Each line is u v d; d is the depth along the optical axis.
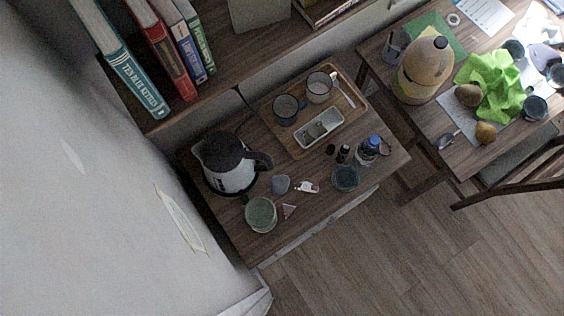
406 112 1.441
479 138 1.376
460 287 2.018
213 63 0.750
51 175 0.363
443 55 1.244
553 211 2.115
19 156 0.325
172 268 0.565
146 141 1.140
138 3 0.550
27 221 0.276
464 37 1.514
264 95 1.446
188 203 1.184
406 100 1.419
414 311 1.989
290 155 1.345
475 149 1.408
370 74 1.586
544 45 1.445
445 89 1.462
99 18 0.555
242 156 1.118
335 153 1.348
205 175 1.251
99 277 0.329
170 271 0.546
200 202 1.553
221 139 1.122
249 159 1.139
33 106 0.428
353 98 1.389
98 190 0.465
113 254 0.389
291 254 2.050
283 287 2.011
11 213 0.263
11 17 0.561
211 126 1.404
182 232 0.794
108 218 0.439
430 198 2.125
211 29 0.802
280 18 0.799
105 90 0.903
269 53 0.790
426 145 1.514
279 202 1.306
